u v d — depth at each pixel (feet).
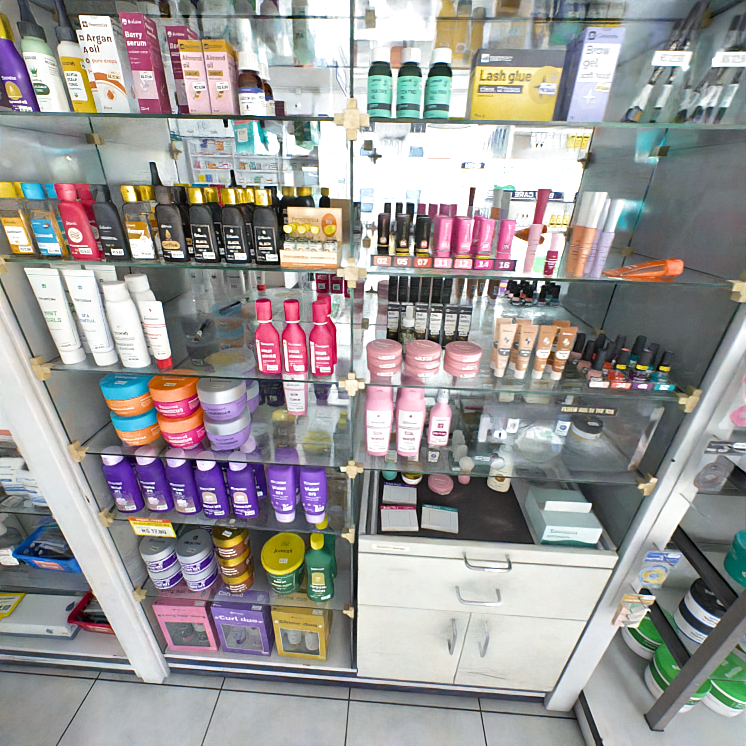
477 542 2.662
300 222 2.008
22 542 3.365
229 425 2.428
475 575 2.758
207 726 3.478
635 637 3.695
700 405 2.028
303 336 2.121
